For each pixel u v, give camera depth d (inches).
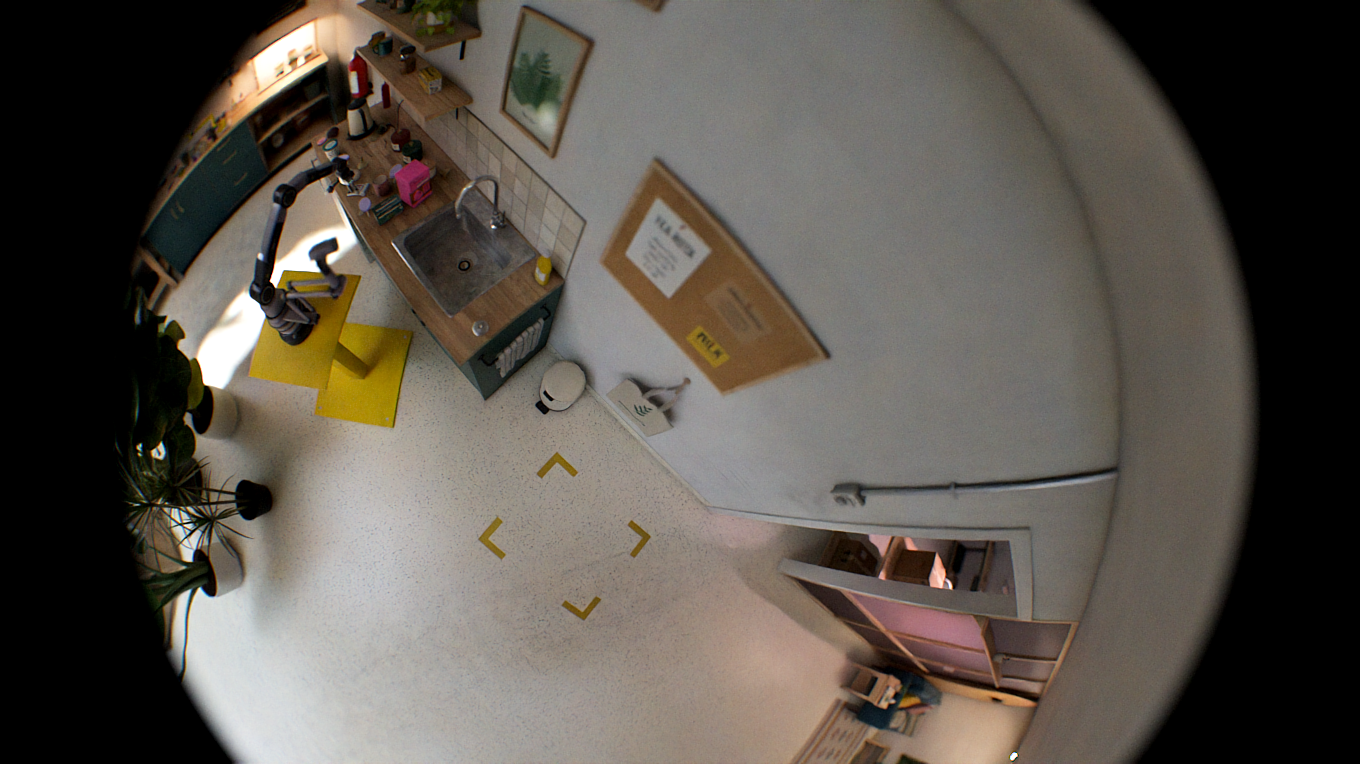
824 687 113.01
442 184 45.27
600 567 82.91
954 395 26.85
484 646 63.65
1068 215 10.27
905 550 93.81
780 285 31.81
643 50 18.96
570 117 28.53
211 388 25.06
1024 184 11.56
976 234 16.60
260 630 26.59
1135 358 7.98
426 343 70.54
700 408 59.87
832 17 10.82
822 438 44.89
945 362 25.45
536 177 38.81
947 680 98.08
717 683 91.20
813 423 43.89
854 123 16.61
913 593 65.93
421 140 42.83
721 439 63.55
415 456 65.62
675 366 54.85
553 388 71.40
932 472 35.28
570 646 74.19
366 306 62.40
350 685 39.69
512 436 78.51
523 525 75.85
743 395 49.27
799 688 106.51
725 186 26.91
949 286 20.82
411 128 41.45
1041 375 18.79
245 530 32.95
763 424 51.46
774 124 19.99
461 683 57.43
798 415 44.71
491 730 56.44
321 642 39.29
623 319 53.94
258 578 32.10
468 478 71.40
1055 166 8.92
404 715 45.32
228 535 28.03
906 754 102.48
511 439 78.26
